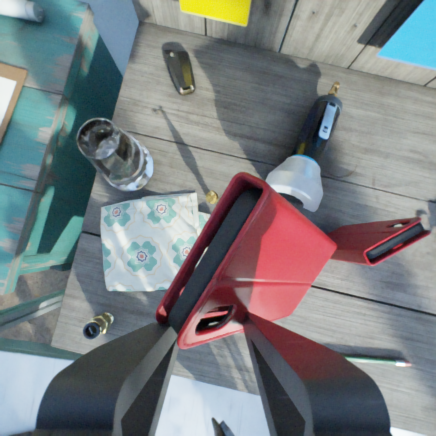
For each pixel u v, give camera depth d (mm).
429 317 380
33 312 700
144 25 413
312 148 344
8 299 1224
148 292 378
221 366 371
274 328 103
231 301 108
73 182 504
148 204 380
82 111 481
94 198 389
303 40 380
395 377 373
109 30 1346
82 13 413
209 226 97
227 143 399
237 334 375
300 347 83
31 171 391
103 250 376
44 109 399
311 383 62
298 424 86
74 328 372
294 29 366
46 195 435
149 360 80
